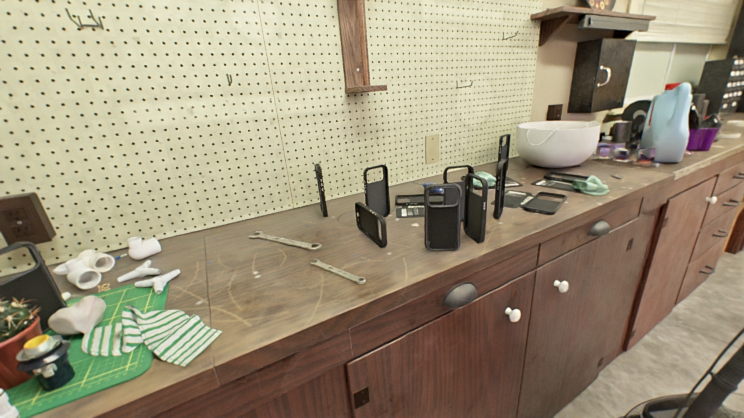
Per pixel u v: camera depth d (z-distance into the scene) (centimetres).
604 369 140.8
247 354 45.9
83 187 75.2
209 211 90.8
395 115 113.2
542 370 102.6
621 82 166.4
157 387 41.0
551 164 123.8
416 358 67.0
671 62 229.3
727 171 146.3
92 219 77.8
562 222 81.4
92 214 77.5
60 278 70.2
